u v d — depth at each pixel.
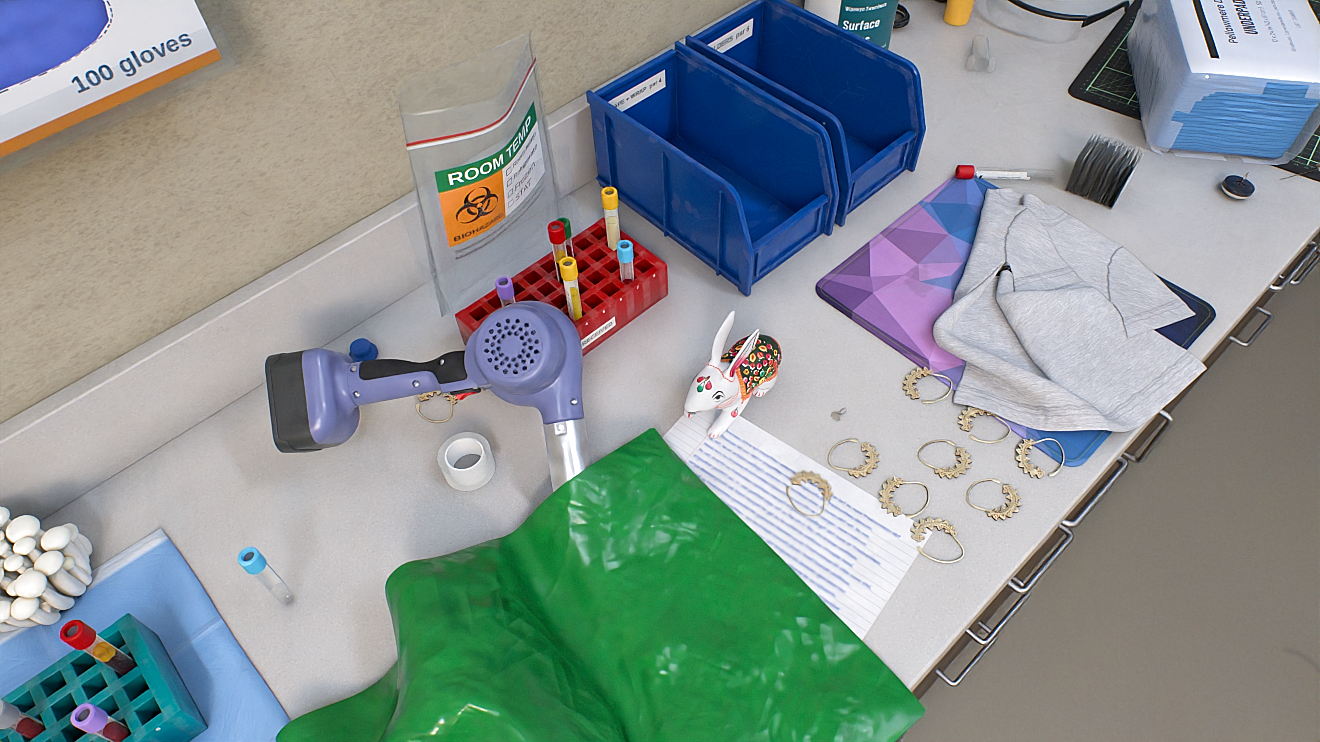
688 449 0.788
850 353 0.848
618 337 0.871
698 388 0.758
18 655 0.692
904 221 0.953
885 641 0.676
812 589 0.704
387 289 0.892
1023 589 0.967
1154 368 0.819
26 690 0.630
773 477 0.768
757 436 0.794
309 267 0.809
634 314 0.879
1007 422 0.791
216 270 0.768
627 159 0.929
